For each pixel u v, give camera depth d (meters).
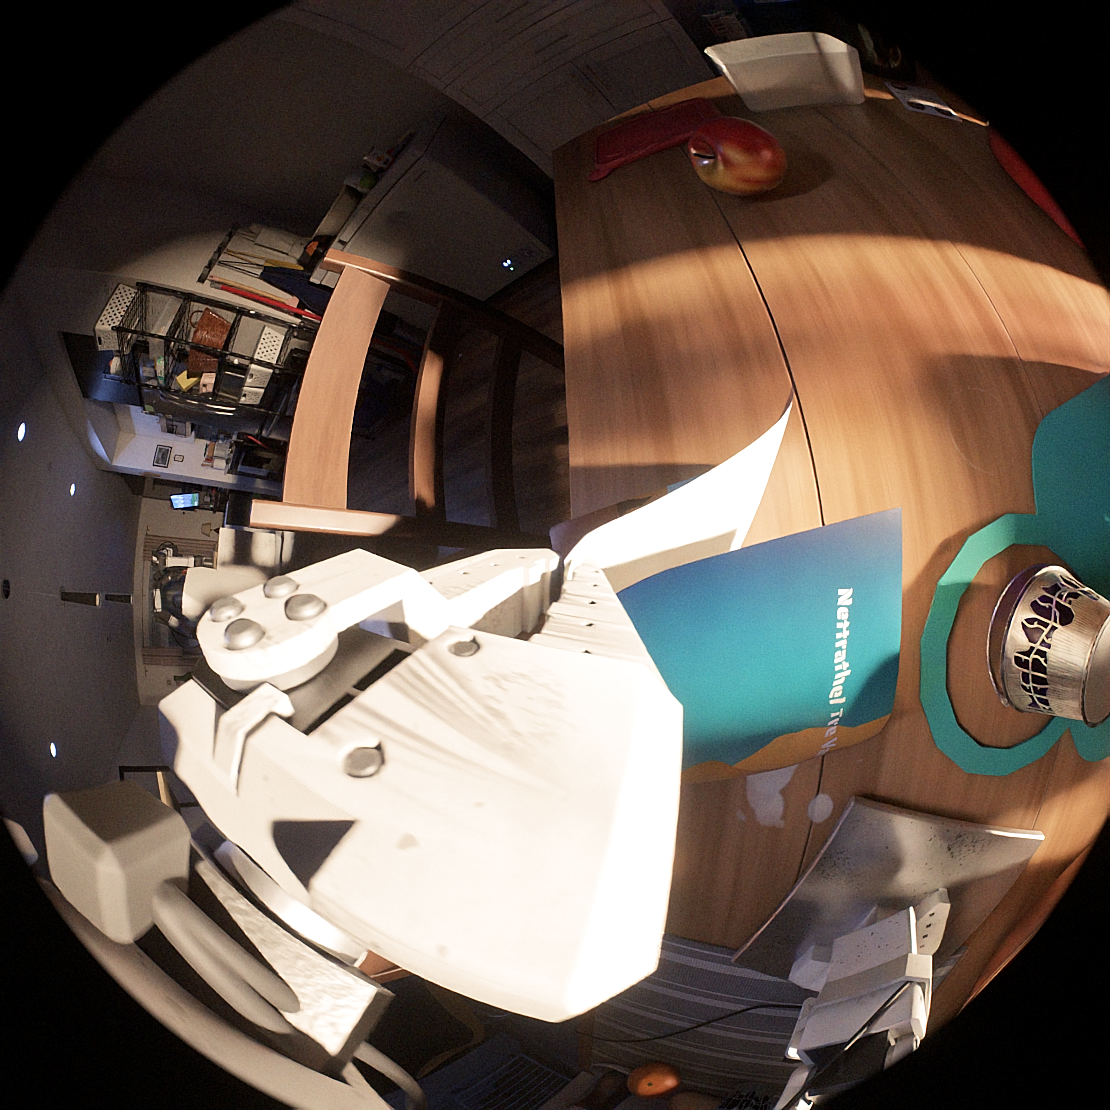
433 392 0.476
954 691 0.111
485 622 0.083
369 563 0.060
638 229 0.254
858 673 0.108
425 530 0.427
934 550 0.128
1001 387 0.092
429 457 0.463
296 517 0.329
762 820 0.167
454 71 0.470
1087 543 0.051
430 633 0.066
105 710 2.073
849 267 0.148
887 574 0.102
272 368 1.355
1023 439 0.085
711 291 0.214
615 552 0.119
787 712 0.115
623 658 0.056
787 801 0.161
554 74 0.522
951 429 0.120
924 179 0.082
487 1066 0.796
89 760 1.267
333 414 0.383
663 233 0.238
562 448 1.259
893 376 0.141
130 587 3.943
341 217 0.991
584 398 0.277
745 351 0.200
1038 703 0.058
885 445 0.147
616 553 0.120
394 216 1.019
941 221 0.089
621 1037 0.164
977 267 0.081
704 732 0.121
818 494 0.174
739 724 0.119
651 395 0.242
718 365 0.212
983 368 0.099
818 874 0.127
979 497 0.110
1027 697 0.066
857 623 0.106
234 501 3.359
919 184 0.088
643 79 0.522
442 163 0.826
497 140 1.035
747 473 0.128
